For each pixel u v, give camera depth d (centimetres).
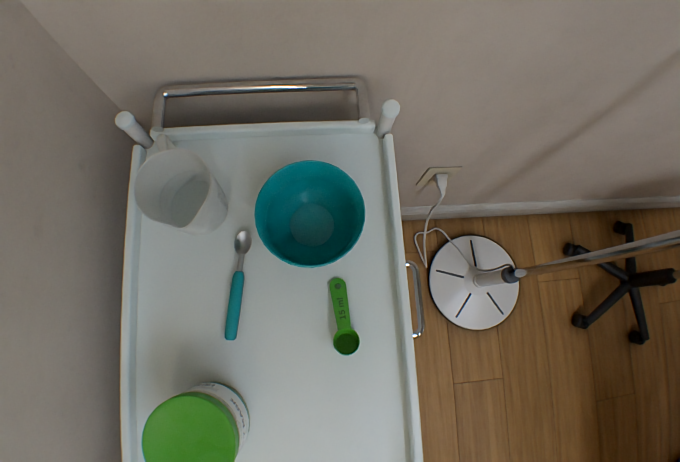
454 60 46.7
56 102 37.4
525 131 68.3
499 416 117.0
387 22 39.5
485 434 115.4
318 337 44.0
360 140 50.2
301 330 44.0
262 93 51.6
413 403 40.7
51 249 36.3
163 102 45.9
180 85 46.3
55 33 35.5
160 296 44.1
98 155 46.2
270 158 49.0
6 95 29.7
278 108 55.8
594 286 128.9
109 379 45.3
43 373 33.2
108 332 46.3
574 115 62.4
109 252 48.1
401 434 41.8
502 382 119.6
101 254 46.1
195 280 44.8
